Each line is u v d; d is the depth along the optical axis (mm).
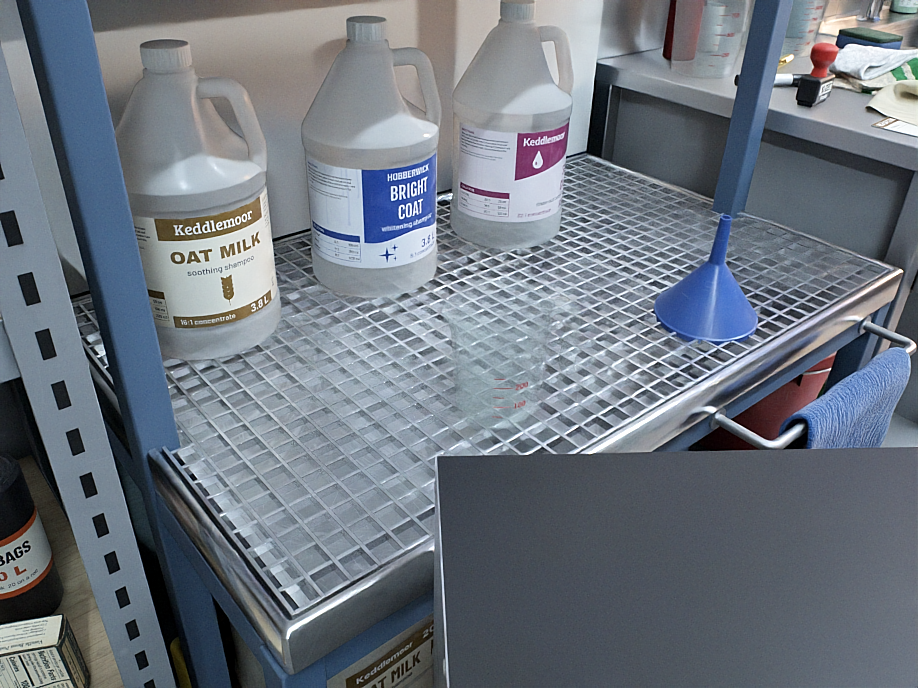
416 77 1073
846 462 547
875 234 1092
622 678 401
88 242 569
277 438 759
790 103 1139
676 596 446
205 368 856
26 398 969
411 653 959
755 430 1475
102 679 732
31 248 449
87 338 836
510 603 439
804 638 424
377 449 689
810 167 1133
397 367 807
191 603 788
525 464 538
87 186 551
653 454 550
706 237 1094
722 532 489
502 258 1027
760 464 544
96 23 795
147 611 623
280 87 952
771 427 1467
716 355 847
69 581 827
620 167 1305
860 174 1082
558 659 410
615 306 993
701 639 422
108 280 590
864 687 400
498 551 471
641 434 730
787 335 864
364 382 774
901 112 1101
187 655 836
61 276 467
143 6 816
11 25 749
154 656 649
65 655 672
